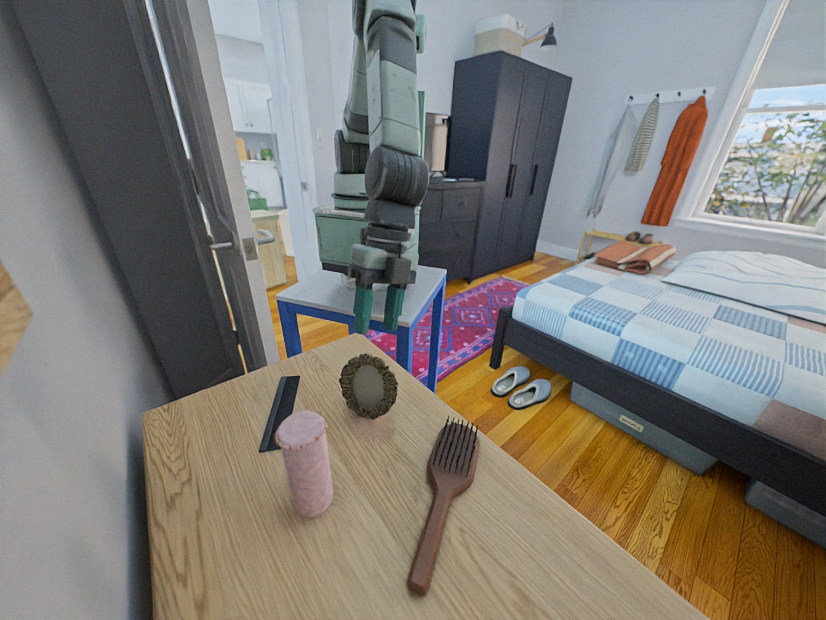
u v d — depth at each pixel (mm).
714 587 922
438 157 2512
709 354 1102
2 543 185
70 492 275
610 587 327
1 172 358
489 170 2599
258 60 5359
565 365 1471
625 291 1599
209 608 301
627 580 333
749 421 1042
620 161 3166
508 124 2553
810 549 1023
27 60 687
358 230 826
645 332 1233
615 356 1321
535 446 1348
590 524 382
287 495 401
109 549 309
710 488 1202
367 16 435
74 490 282
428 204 2243
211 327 1395
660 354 1192
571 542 364
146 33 978
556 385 1712
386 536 363
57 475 264
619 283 1688
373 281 428
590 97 3218
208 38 557
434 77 2491
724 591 915
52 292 386
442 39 2416
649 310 1396
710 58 2519
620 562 348
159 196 1100
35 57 772
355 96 632
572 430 1434
